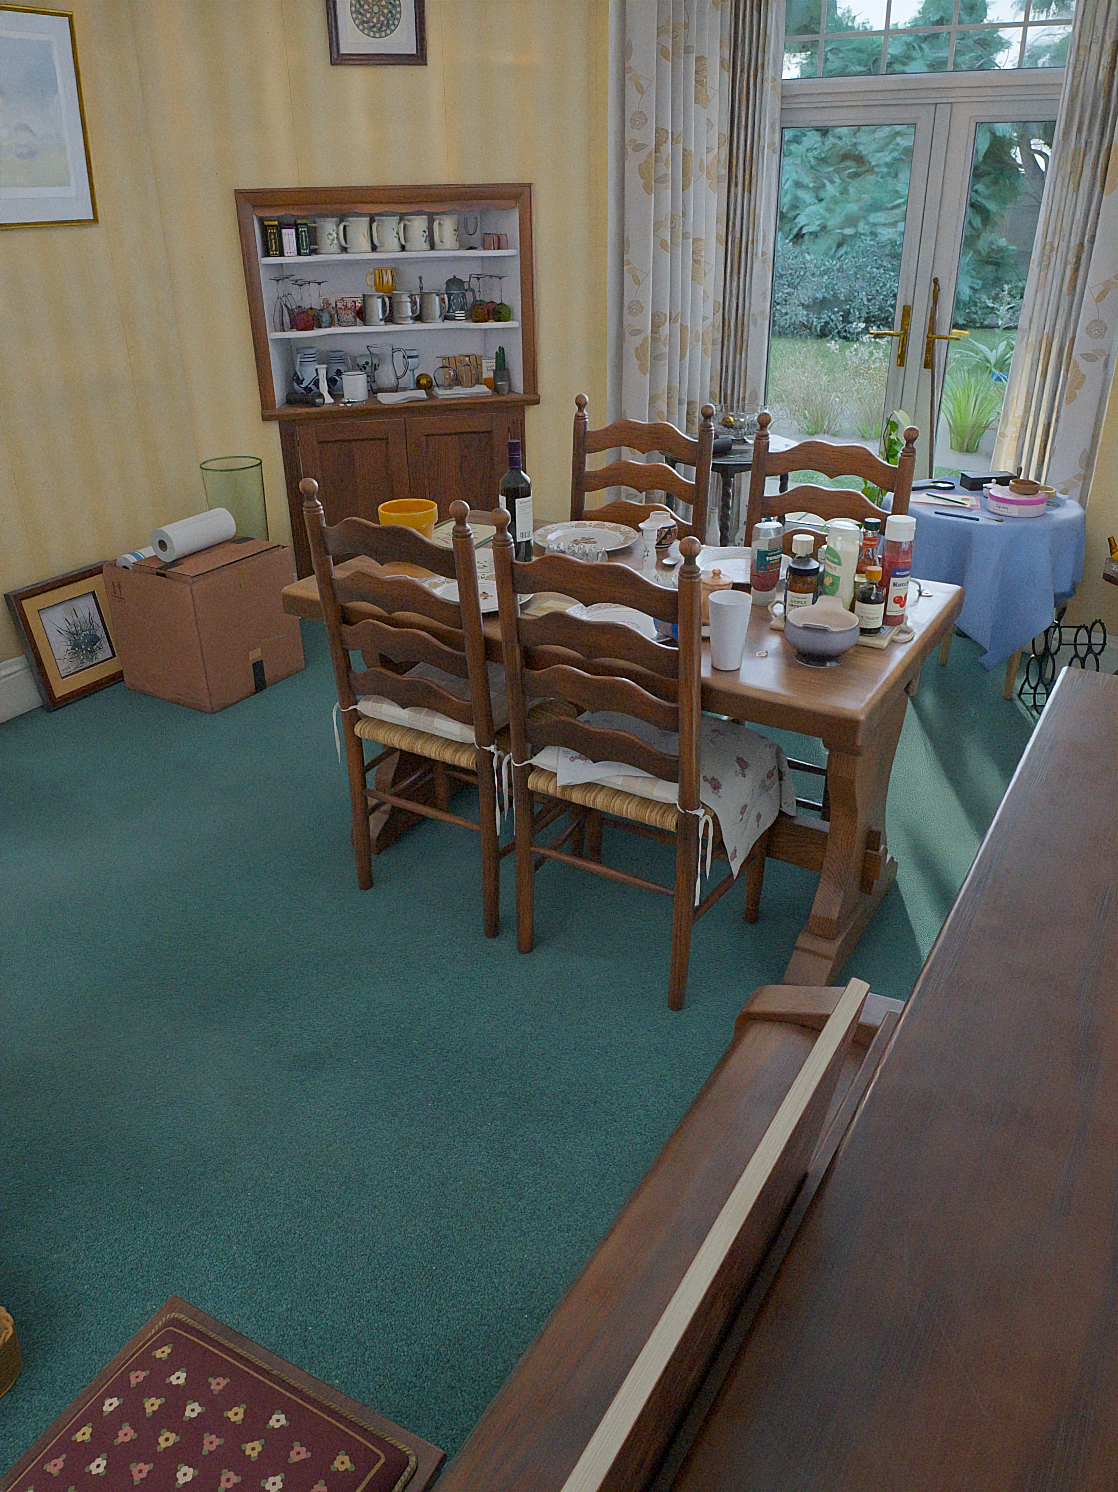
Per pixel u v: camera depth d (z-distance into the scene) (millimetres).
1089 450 3620
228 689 3664
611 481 3137
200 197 3702
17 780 3247
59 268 3429
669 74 3850
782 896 2669
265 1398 1054
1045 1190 433
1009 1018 524
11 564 3530
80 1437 1013
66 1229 1826
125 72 3456
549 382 4273
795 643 2015
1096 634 3681
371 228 4179
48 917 2627
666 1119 2035
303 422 4099
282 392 4159
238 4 3479
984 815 2993
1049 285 3954
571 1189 1895
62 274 3443
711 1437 349
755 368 4685
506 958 2470
